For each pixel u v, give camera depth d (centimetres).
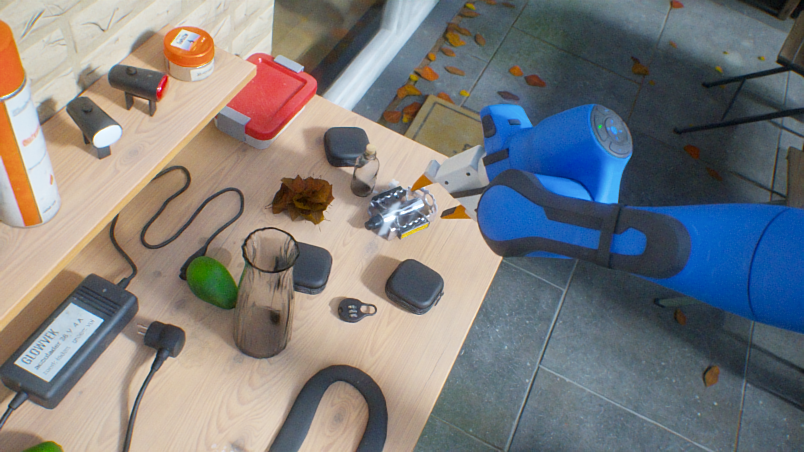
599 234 70.6
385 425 94.8
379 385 99.3
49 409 88.7
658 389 211.0
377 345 103.1
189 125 92.4
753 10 356.1
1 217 77.8
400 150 127.6
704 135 288.1
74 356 88.8
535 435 194.4
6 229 78.1
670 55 318.2
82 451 86.5
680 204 260.8
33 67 82.3
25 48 79.9
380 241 114.5
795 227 61.3
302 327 102.4
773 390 219.2
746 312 65.1
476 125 262.0
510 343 210.5
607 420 201.5
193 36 96.1
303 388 96.0
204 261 99.0
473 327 211.4
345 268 110.0
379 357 102.0
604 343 217.1
